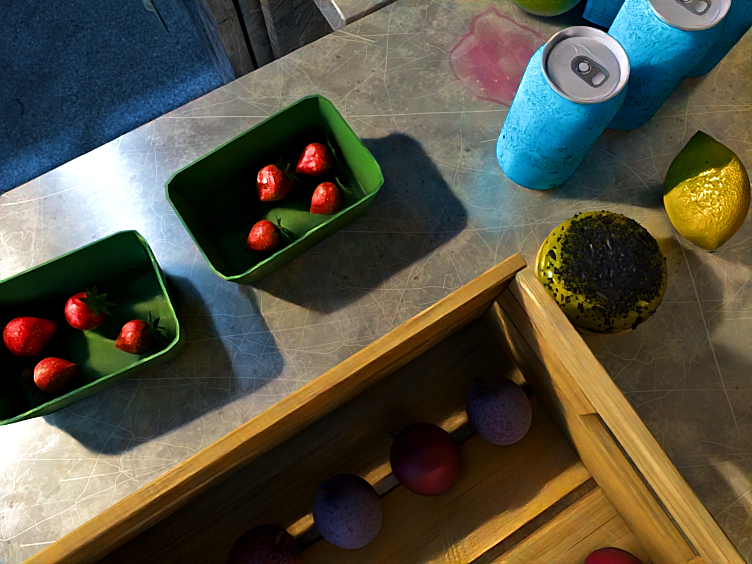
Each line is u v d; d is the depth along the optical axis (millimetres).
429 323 317
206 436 417
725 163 411
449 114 487
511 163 443
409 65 499
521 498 398
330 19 543
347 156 455
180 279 448
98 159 474
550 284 410
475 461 404
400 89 493
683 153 431
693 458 415
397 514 395
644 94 425
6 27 1567
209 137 480
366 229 459
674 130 484
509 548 399
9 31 1563
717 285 449
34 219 460
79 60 1541
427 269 451
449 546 389
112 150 476
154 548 388
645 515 350
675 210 433
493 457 405
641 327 440
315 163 446
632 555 361
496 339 427
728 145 481
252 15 945
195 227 427
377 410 413
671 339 438
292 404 305
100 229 458
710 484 410
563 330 317
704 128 485
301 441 407
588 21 512
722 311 444
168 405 423
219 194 460
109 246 411
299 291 446
